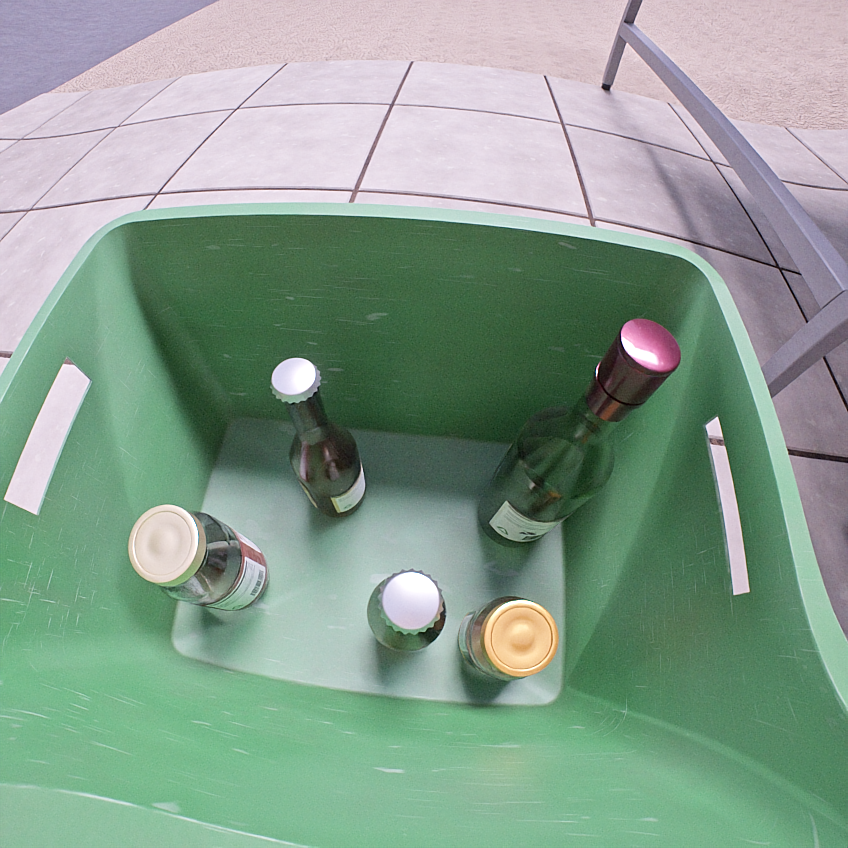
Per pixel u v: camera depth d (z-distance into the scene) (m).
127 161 0.883
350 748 0.215
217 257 0.306
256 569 0.372
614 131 0.931
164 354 0.374
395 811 0.141
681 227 0.721
